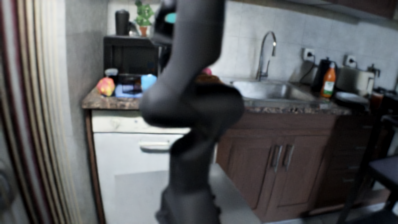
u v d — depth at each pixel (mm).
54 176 946
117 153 1172
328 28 1735
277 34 1686
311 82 1875
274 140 1302
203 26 471
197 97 532
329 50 1803
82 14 959
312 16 1679
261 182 1404
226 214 705
